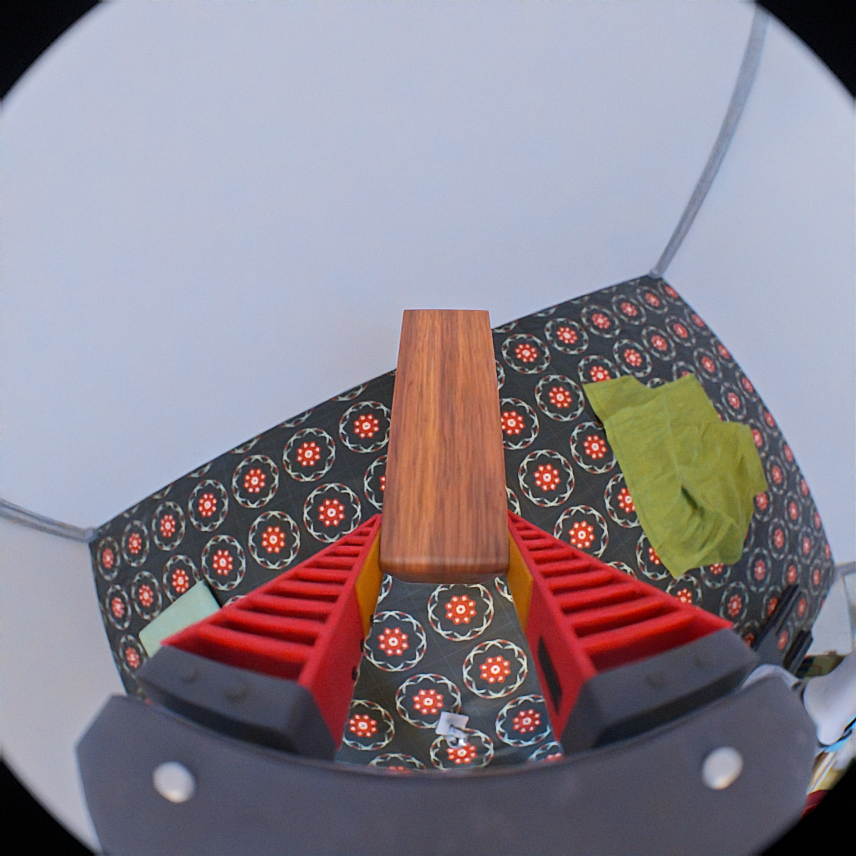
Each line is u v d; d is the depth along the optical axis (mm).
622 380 453
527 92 179
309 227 232
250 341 301
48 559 246
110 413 250
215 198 167
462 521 121
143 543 366
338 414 446
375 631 332
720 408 436
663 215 409
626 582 74
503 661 313
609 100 194
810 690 80
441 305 402
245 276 238
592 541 366
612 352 482
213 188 159
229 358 302
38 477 218
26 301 106
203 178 148
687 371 467
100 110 55
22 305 104
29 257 87
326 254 264
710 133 241
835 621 321
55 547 272
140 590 335
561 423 432
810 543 314
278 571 360
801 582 288
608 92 184
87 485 294
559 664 58
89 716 155
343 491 402
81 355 182
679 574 328
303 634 65
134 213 134
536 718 278
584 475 401
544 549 106
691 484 383
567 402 445
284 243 233
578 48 134
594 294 538
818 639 377
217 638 57
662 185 338
